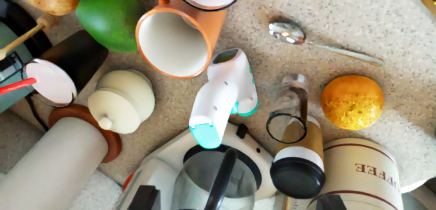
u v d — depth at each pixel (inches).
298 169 15.73
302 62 17.08
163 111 22.06
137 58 19.89
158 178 22.23
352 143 18.71
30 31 18.16
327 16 15.30
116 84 18.67
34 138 26.63
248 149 20.30
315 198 17.45
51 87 17.83
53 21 19.18
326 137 19.65
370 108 16.13
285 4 15.49
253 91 17.49
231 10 16.40
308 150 16.54
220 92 13.91
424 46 14.97
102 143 24.13
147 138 24.23
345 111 16.47
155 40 15.32
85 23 16.44
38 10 19.72
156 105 21.89
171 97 21.08
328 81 17.34
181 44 16.34
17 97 20.59
